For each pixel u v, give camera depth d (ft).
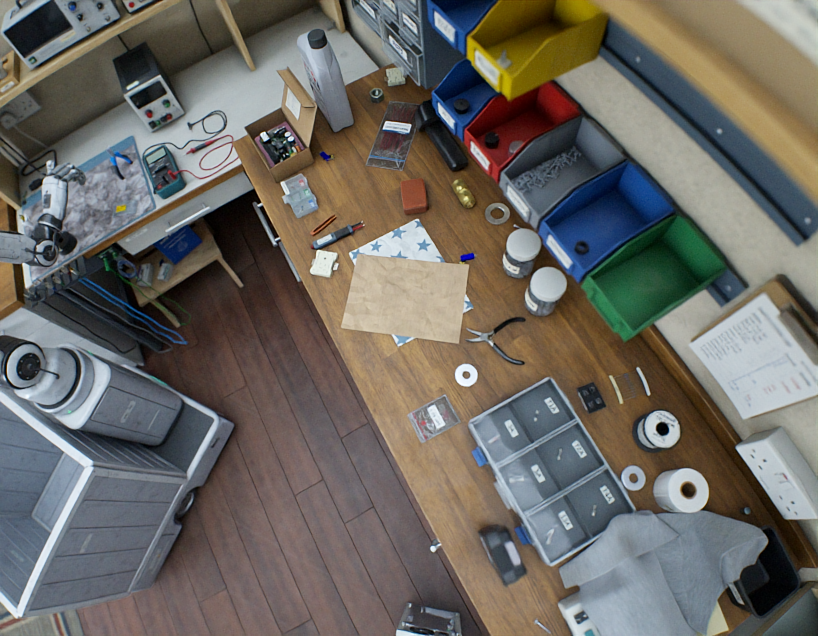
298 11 5.401
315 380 6.104
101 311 5.237
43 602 3.492
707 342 2.262
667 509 2.464
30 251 3.462
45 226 3.637
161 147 4.537
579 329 2.952
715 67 0.913
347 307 3.177
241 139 3.892
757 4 0.778
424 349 3.012
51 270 4.260
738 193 1.743
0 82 3.590
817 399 1.809
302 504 5.532
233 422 6.009
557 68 1.957
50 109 4.740
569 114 2.430
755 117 0.878
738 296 2.013
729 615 2.238
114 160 4.367
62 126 4.983
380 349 3.044
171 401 5.230
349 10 4.854
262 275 6.799
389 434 2.831
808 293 1.637
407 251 3.295
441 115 2.727
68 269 4.330
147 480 4.453
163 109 4.640
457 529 2.590
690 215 2.058
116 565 4.386
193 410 5.496
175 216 4.620
